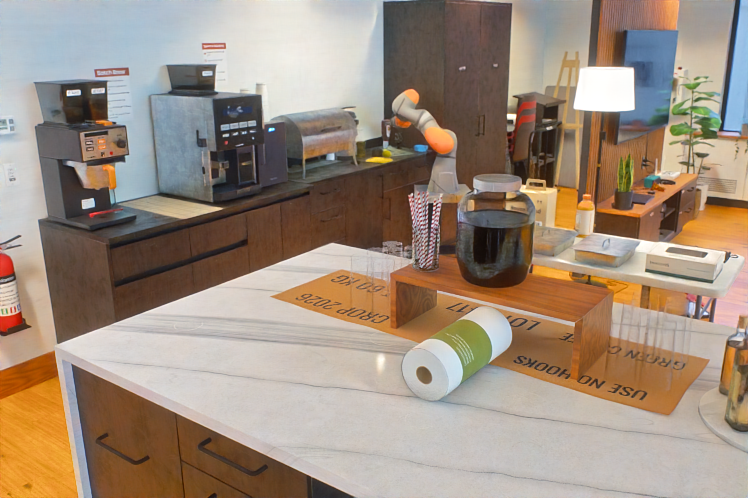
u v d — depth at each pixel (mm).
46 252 3741
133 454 1724
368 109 5883
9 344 3701
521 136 6882
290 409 1474
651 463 1274
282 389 1558
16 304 3554
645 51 5491
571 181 8570
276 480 1400
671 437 1356
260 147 4311
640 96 5580
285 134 4470
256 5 4695
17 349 3742
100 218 3586
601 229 5360
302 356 1717
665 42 5902
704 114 6610
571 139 8488
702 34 7451
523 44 8037
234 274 4092
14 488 2961
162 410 1593
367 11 5654
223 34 4511
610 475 1241
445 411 1460
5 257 3485
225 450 1482
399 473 1255
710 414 1411
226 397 1525
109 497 1860
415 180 5668
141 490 1745
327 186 4780
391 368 1650
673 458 1288
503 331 1624
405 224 5657
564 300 1630
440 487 1214
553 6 8328
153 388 1567
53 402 3661
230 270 4061
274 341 1803
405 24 5720
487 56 6159
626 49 5111
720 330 1839
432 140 5004
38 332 3823
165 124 4076
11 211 3592
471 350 1521
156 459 1663
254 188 4165
